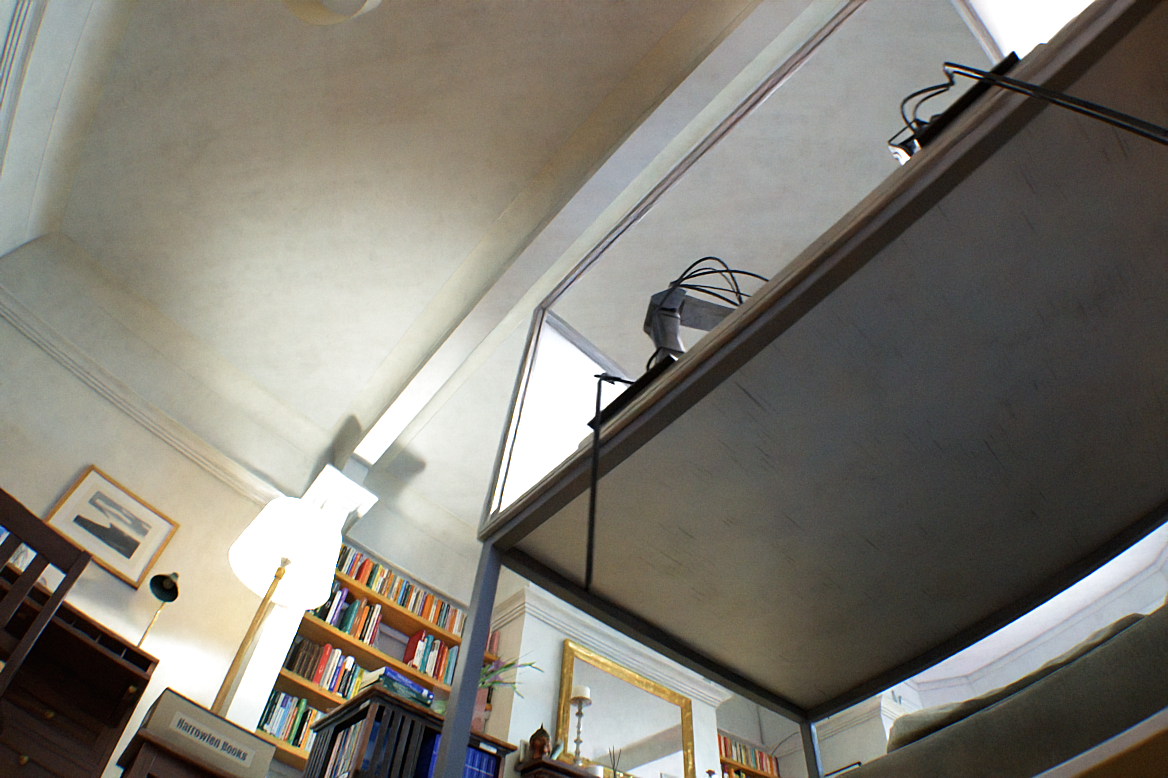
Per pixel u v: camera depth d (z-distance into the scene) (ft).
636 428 2.969
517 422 4.553
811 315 2.689
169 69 7.341
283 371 10.235
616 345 9.651
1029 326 2.639
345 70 7.439
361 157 8.122
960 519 3.379
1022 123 2.037
